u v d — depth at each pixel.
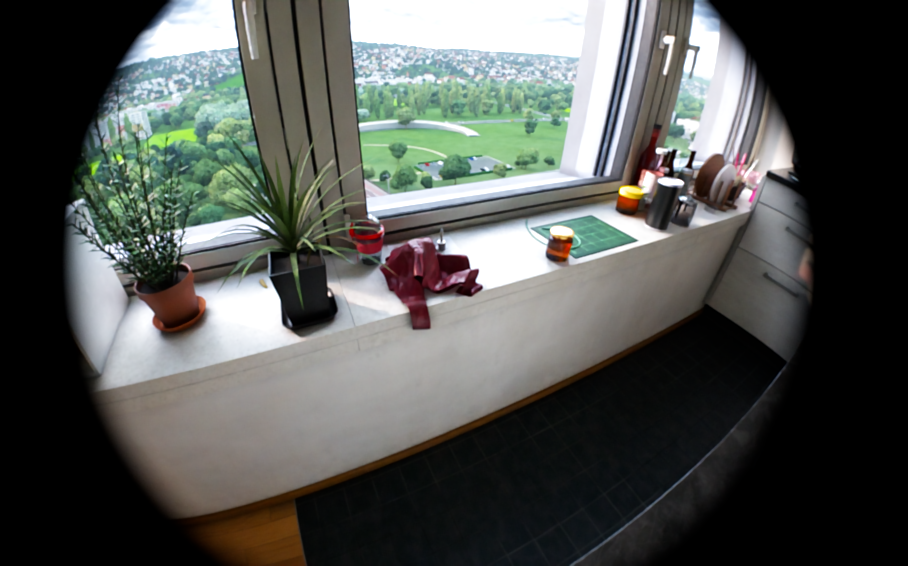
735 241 1.498
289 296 0.661
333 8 0.669
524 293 0.911
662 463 1.080
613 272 1.100
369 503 0.990
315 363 0.720
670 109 1.282
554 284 0.950
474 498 1.011
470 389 1.088
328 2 0.658
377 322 0.736
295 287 0.655
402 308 0.769
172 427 0.663
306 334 0.692
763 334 1.425
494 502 1.000
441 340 0.894
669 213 1.101
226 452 0.772
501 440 1.186
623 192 1.221
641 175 1.334
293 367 0.700
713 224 1.243
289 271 0.630
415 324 0.758
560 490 1.026
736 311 1.550
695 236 1.215
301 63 0.710
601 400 1.326
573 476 1.065
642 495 0.990
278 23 0.639
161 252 0.618
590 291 1.096
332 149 0.828
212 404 0.680
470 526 0.938
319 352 0.709
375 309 0.765
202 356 0.626
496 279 0.875
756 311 1.449
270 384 0.722
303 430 0.848
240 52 0.644
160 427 0.649
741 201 1.478
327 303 0.713
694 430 1.180
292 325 0.707
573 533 0.908
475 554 0.870
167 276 0.674
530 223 1.173
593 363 1.425
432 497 1.013
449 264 0.883
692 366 1.463
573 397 1.343
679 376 1.416
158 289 0.641
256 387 0.709
